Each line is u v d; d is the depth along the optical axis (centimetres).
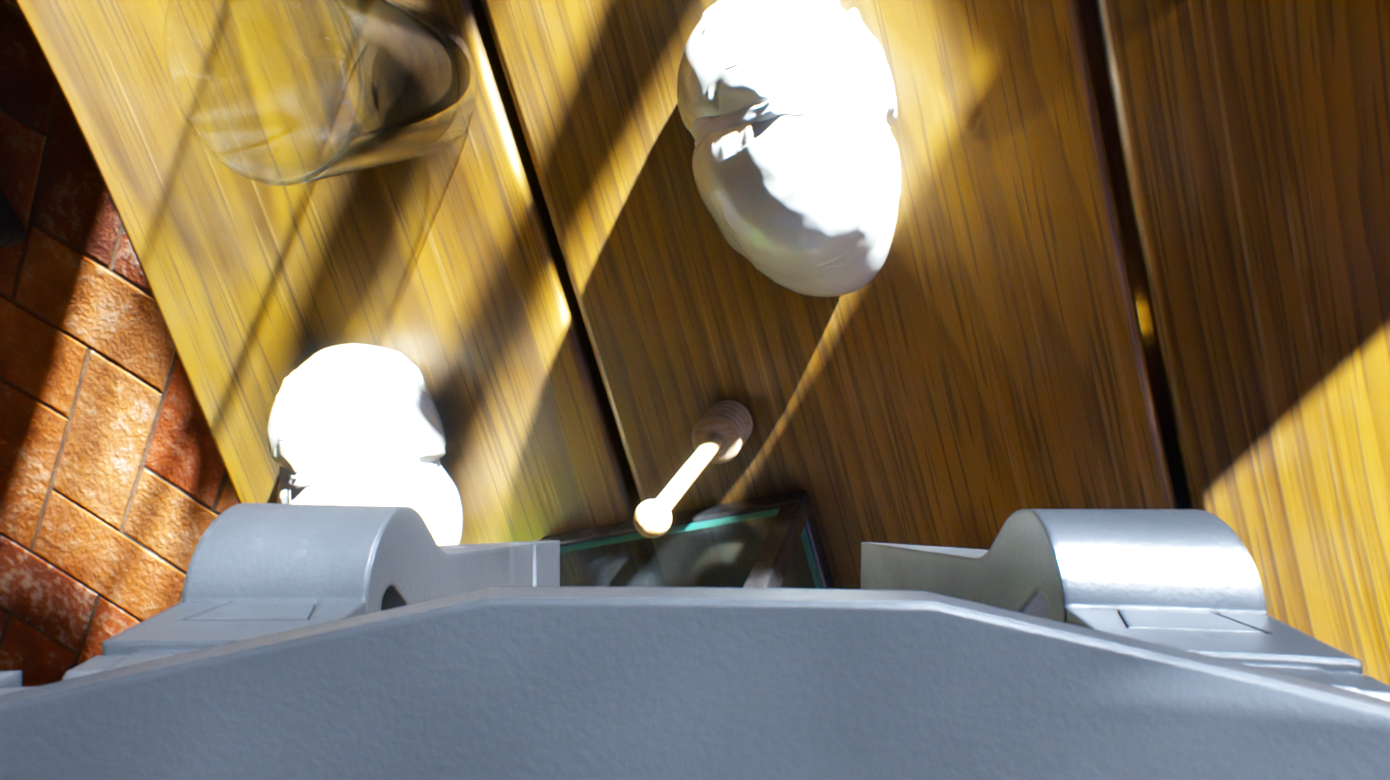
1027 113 32.8
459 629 5.8
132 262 141.6
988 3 32.3
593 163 37.8
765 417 38.6
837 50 29.1
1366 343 31.9
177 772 5.9
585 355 40.7
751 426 38.6
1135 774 5.7
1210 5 30.6
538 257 39.6
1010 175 33.5
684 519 39.6
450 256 40.8
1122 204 34.8
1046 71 32.3
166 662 6.0
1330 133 30.7
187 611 9.5
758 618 5.7
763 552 33.4
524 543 15.7
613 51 36.4
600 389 41.4
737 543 35.5
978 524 37.3
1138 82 31.7
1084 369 34.6
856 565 39.2
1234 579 9.6
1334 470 33.2
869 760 5.7
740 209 29.8
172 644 8.6
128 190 44.7
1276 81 30.7
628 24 35.9
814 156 28.3
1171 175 32.1
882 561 15.8
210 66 41.7
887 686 5.7
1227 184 31.7
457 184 39.8
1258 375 33.0
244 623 9.1
